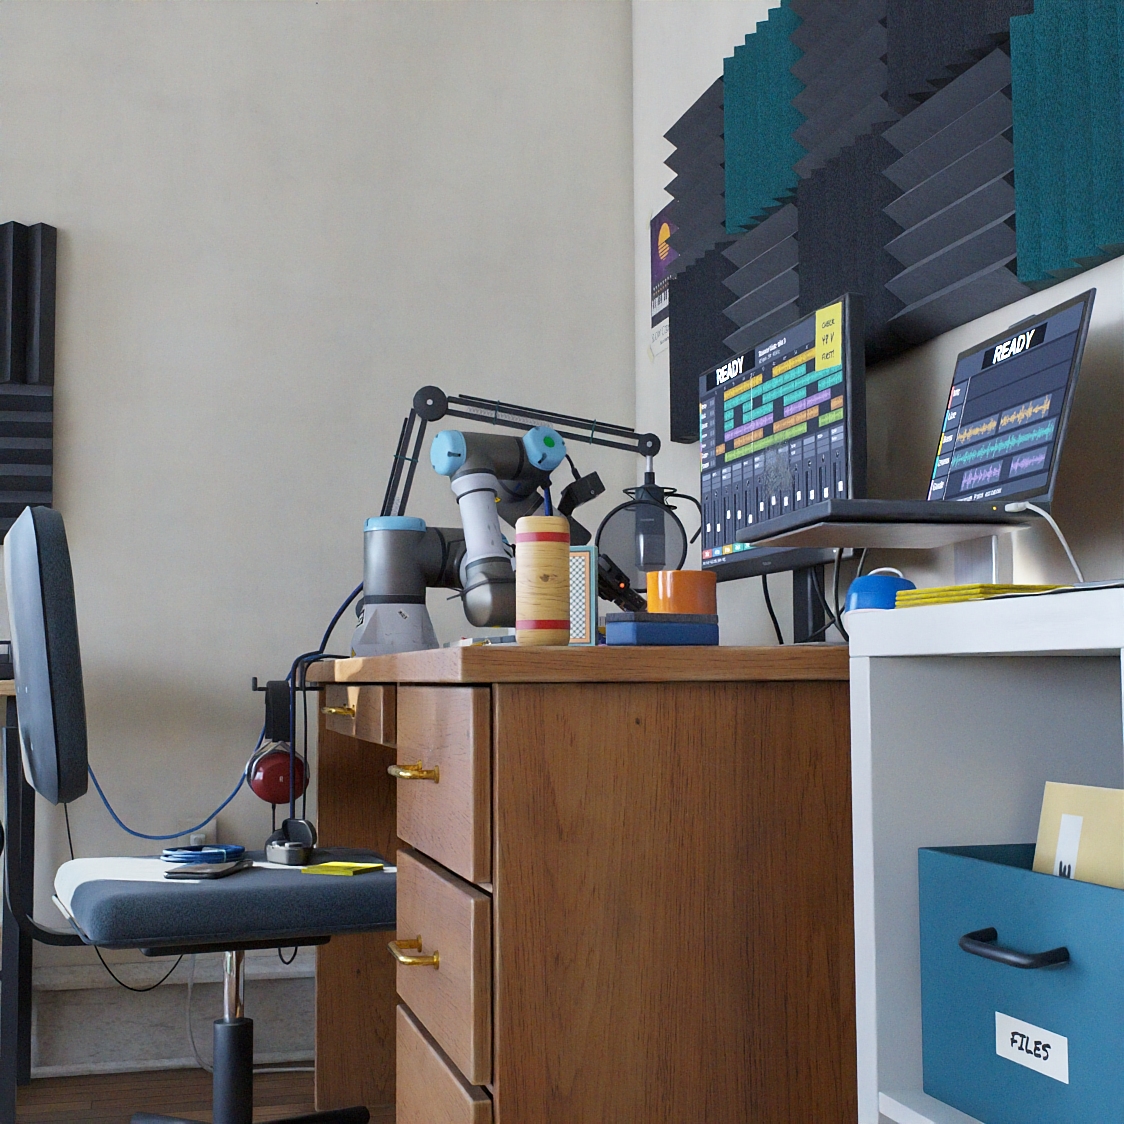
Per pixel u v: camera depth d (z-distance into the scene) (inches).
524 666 52.03
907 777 50.56
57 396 118.94
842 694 55.56
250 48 124.36
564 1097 52.15
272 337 123.19
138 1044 116.66
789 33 95.71
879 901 50.03
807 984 54.49
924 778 50.70
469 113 128.35
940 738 50.93
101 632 118.52
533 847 52.49
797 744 55.01
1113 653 46.90
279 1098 108.54
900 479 84.16
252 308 122.97
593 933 52.78
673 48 121.82
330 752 107.03
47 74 120.42
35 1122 102.98
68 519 118.52
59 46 120.79
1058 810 49.80
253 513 121.88
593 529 128.44
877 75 84.25
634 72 131.62
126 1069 116.08
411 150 126.95
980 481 66.66
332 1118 88.67
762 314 101.77
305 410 123.42
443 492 125.63
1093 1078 40.75
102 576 118.82
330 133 125.44
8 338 116.77
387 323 125.49
